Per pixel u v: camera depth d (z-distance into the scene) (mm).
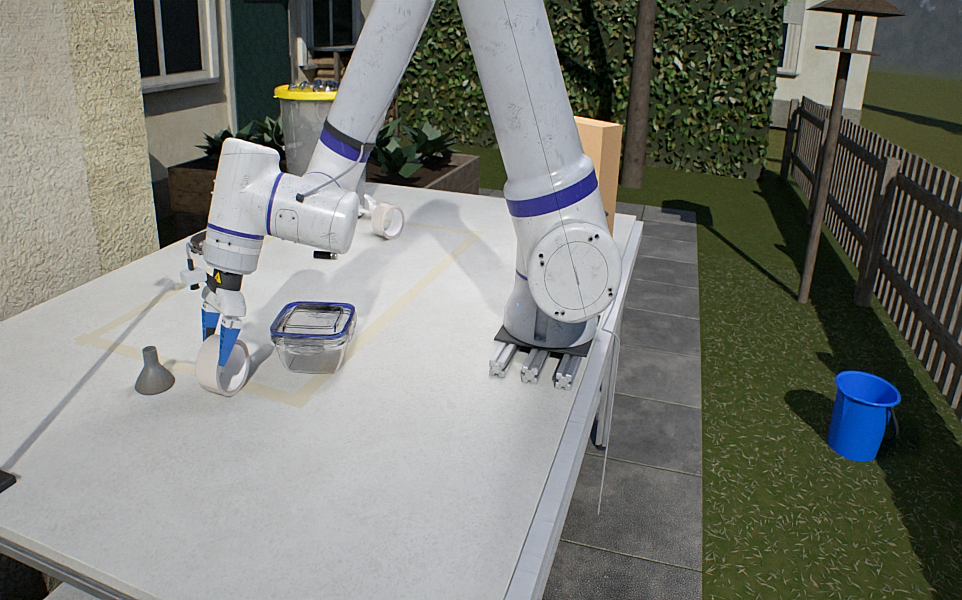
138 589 724
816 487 2386
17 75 1391
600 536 2136
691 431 2717
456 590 759
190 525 826
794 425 2780
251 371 1204
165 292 1521
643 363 3259
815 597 1893
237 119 5906
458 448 1020
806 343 3543
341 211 1041
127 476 904
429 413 1107
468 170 4551
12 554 828
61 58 1497
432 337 1368
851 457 2541
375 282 1631
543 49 953
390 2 1059
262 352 1273
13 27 1364
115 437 987
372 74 1097
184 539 802
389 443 1023
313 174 1109
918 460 2547
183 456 958
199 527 824
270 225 1041
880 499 2319
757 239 5327
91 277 1688
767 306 4011
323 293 1555
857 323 3826
